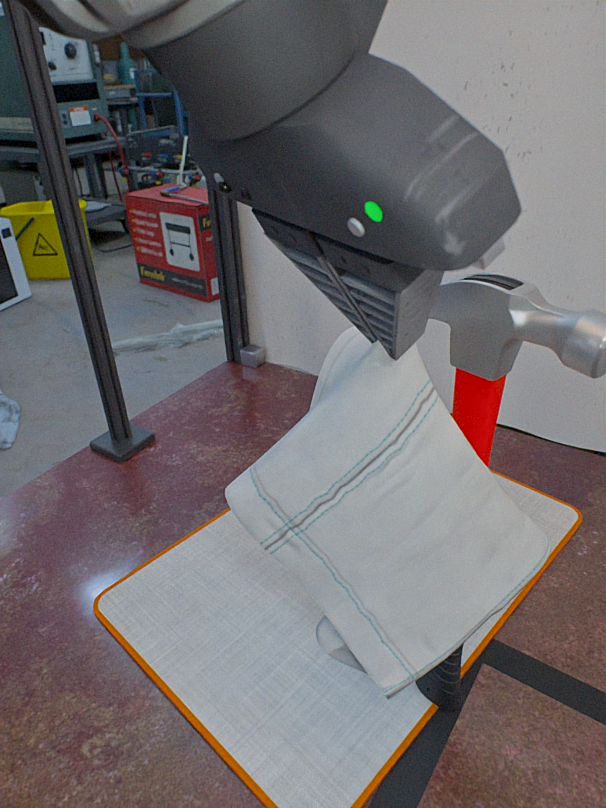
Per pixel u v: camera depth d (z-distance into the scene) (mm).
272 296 881
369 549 290
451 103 617
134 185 4269
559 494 640
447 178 142
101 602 534
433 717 433
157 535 612
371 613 301
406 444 272
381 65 152
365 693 447
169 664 476
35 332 3001
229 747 417
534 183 610
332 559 296
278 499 284
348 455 274
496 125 602
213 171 224
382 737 418
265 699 447
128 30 146
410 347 264
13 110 3879
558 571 547
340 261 202
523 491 641
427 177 142
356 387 265
